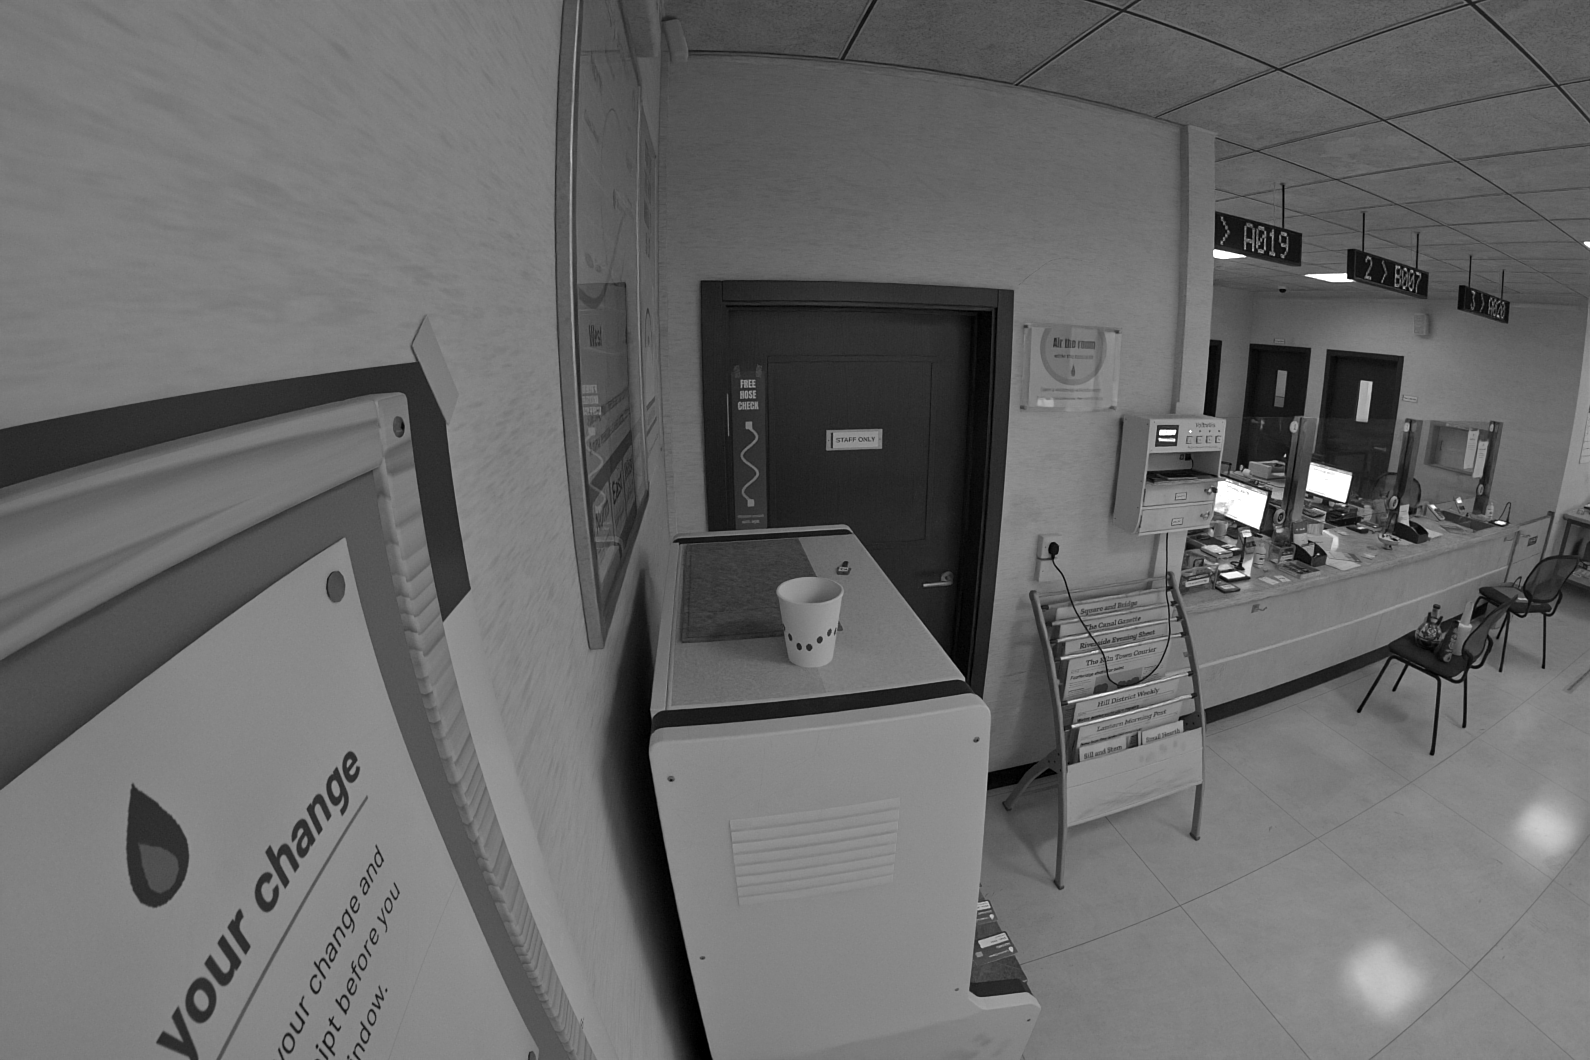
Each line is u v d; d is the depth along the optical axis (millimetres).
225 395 115
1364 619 2829
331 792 131
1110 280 2000
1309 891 1625
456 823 210
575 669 509
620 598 807
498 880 229
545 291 459
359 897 131
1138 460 2032
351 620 158
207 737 89
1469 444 3302
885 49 1553
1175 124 1890
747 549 1020
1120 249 1981
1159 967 1476
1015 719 2362
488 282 326
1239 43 1231
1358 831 1835
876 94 1696
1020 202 1869
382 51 175
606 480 692
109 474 69
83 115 62
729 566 943
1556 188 1438
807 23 1398
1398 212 2369
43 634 53
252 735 104
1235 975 1383
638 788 788
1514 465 3821
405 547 192
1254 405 7287
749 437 2007
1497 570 3266
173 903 67
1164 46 1338
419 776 188
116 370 81
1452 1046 898
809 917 611
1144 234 1987
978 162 1810
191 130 93
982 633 2200
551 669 432
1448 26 850
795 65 1616
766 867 576
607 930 472
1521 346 3665
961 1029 752
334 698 142
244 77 107
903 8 1308
